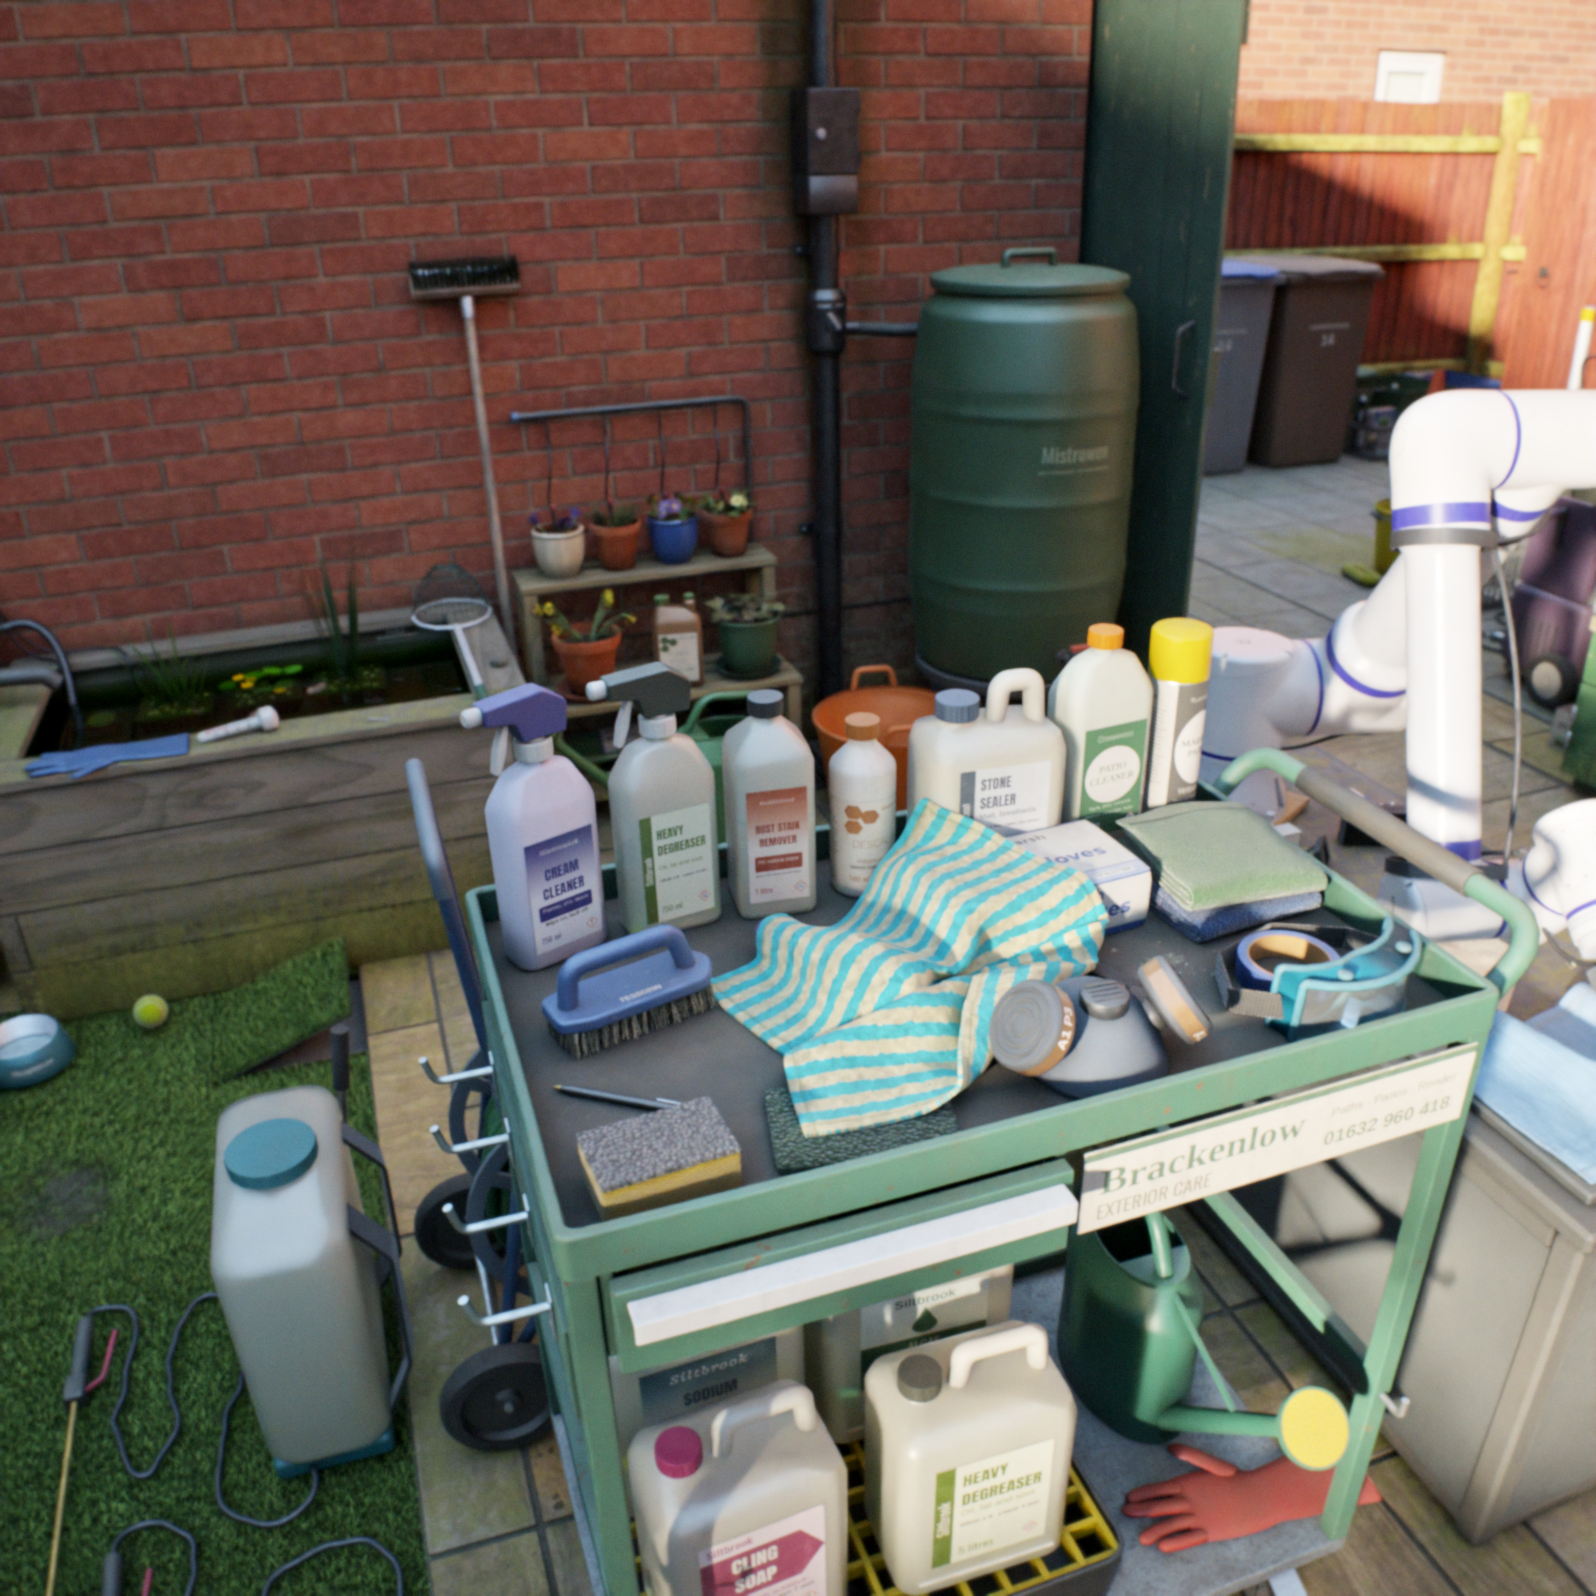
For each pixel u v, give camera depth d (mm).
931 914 1272
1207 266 3185
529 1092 1082
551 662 3601
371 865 2835
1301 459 6980
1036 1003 1098
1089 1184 1087
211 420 3080
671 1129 1023
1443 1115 1213
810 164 3143
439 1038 2679
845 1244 999
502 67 2968
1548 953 1844
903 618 3895
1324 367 6768
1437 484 1570
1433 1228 1291
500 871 1261
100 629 3186
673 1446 1254
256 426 3115
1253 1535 1518
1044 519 3221
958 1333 1523
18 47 2650
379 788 2770
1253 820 1428
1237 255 7326
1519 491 1631
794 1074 1117
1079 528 3252
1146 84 3252
